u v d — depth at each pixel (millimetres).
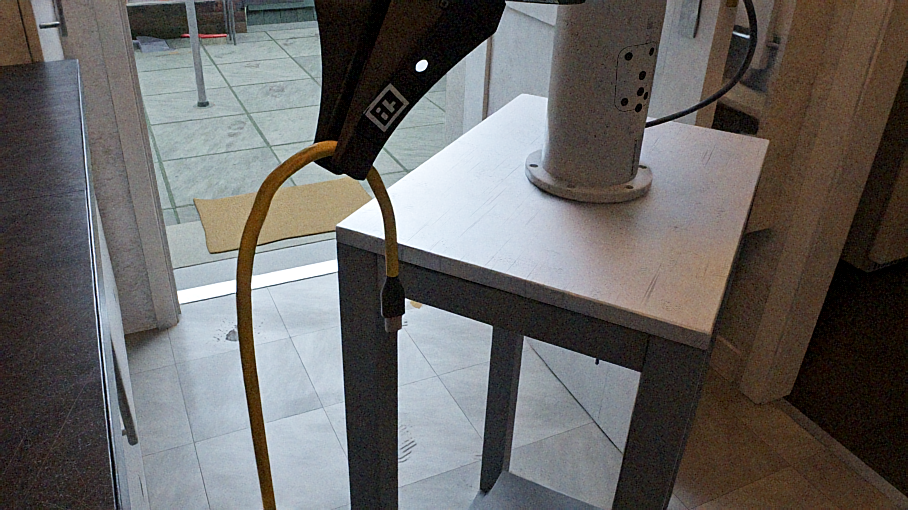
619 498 602
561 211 648
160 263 1893
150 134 3229
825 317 2145
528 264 566
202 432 1652
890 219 2203
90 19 1560
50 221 612
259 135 3254
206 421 1684
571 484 1558
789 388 1819
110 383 451
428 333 2013
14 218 614
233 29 4534
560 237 606
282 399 1759
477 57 1955
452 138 2384
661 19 615
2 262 552
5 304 504
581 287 540
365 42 298
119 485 370
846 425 1740
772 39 1498
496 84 1911
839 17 1403
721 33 1156
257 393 303
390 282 354
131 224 1821
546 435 1684
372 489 755
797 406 1796
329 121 293
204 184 2790
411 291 607
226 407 1727
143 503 1150
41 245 576
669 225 632
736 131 1697
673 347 513
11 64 1013
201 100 3541
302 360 1892
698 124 1232
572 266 565
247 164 2968
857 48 1367
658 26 615
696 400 985
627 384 1562
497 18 288
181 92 3746
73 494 363
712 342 935
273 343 1949
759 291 1736
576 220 634
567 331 552
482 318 584
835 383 1879
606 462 1616
